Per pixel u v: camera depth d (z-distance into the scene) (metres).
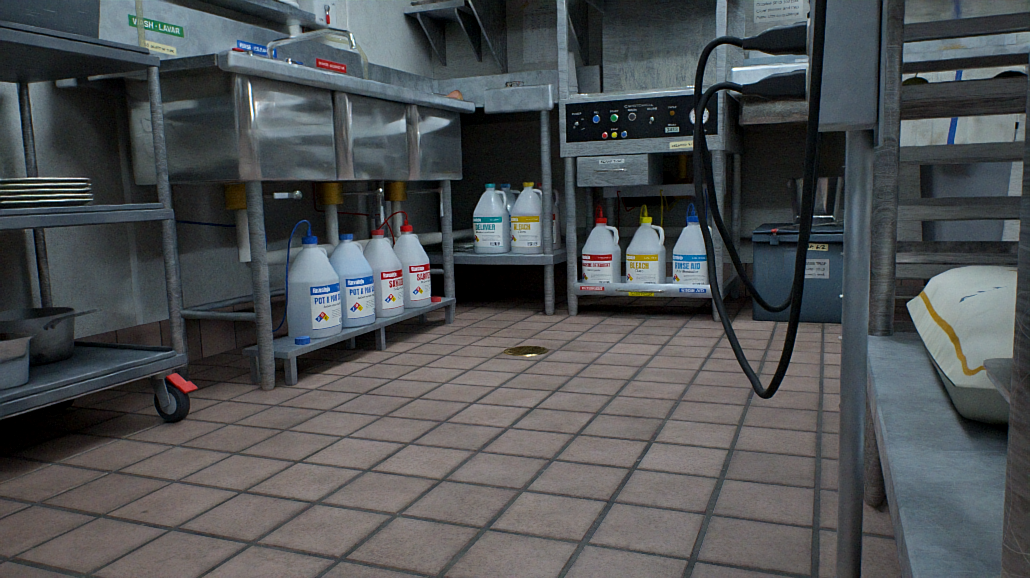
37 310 1.888
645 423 1.704
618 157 2.948
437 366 2.319
